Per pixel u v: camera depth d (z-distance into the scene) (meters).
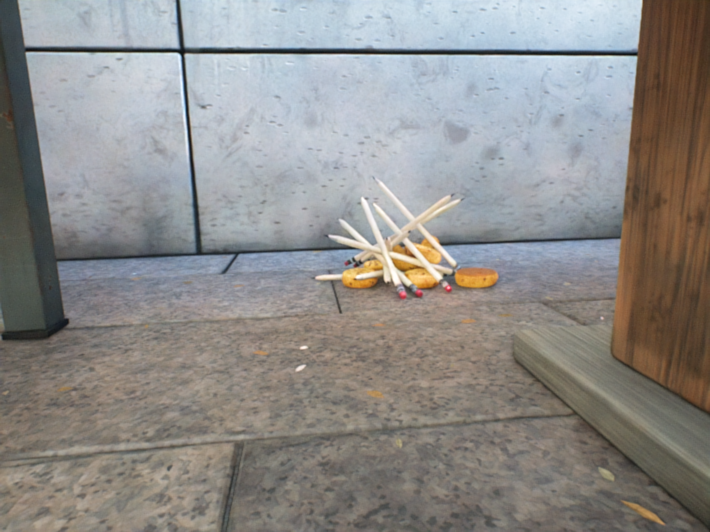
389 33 0.788
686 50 0.222
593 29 0.826
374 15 0.780
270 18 0.762
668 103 0.234
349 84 0.797
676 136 0.230
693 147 0.221
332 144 0.812
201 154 0.790
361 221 0.844
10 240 0.401
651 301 0.252
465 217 0.865
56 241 0.788
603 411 0.243
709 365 0.217
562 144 0.860
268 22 0.763
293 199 0.822
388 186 0.837
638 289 0.261
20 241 0.402
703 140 0.215
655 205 0.246
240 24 0.759
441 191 0.850
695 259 0.222
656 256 0.247
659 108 0.240
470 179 0.852
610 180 0.884
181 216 0.804
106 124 0.763
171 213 0.801
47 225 0.428
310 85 0.790
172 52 0.777
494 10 0.800
